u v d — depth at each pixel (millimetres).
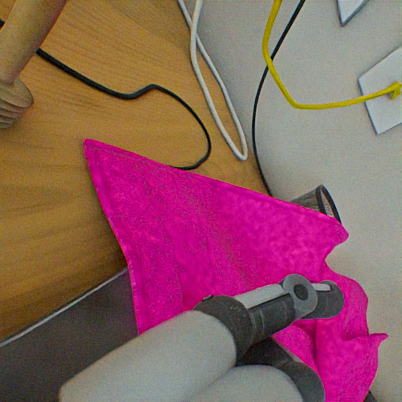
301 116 454
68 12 251
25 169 175
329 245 367
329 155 464
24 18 141
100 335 154
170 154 293
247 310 78
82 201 196
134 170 229
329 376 344
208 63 442
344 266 533
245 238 355
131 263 180
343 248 519
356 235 502
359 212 485
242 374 63
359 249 510
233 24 437
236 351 72
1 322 144
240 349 73
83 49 247
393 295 526
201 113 378
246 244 355
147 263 189
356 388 374
